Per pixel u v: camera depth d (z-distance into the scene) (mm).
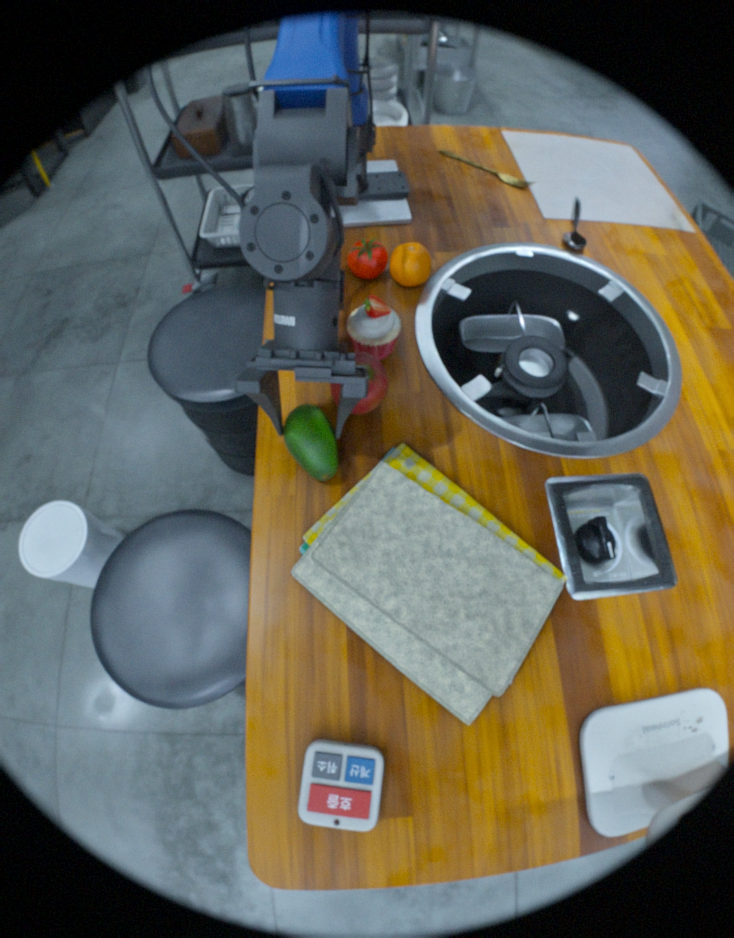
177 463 1260
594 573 466
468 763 349
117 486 1230
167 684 616
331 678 379
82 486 1230
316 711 367
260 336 887
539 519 439
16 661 1019
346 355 326
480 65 2532
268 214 237
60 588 1105
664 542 425
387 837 325
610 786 324
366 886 307
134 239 1698
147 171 1013
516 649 372
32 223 1810
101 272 1618
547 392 591
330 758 333
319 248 245
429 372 513
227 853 855
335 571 405
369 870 313
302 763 350
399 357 525
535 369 613
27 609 1078
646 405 555
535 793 337
